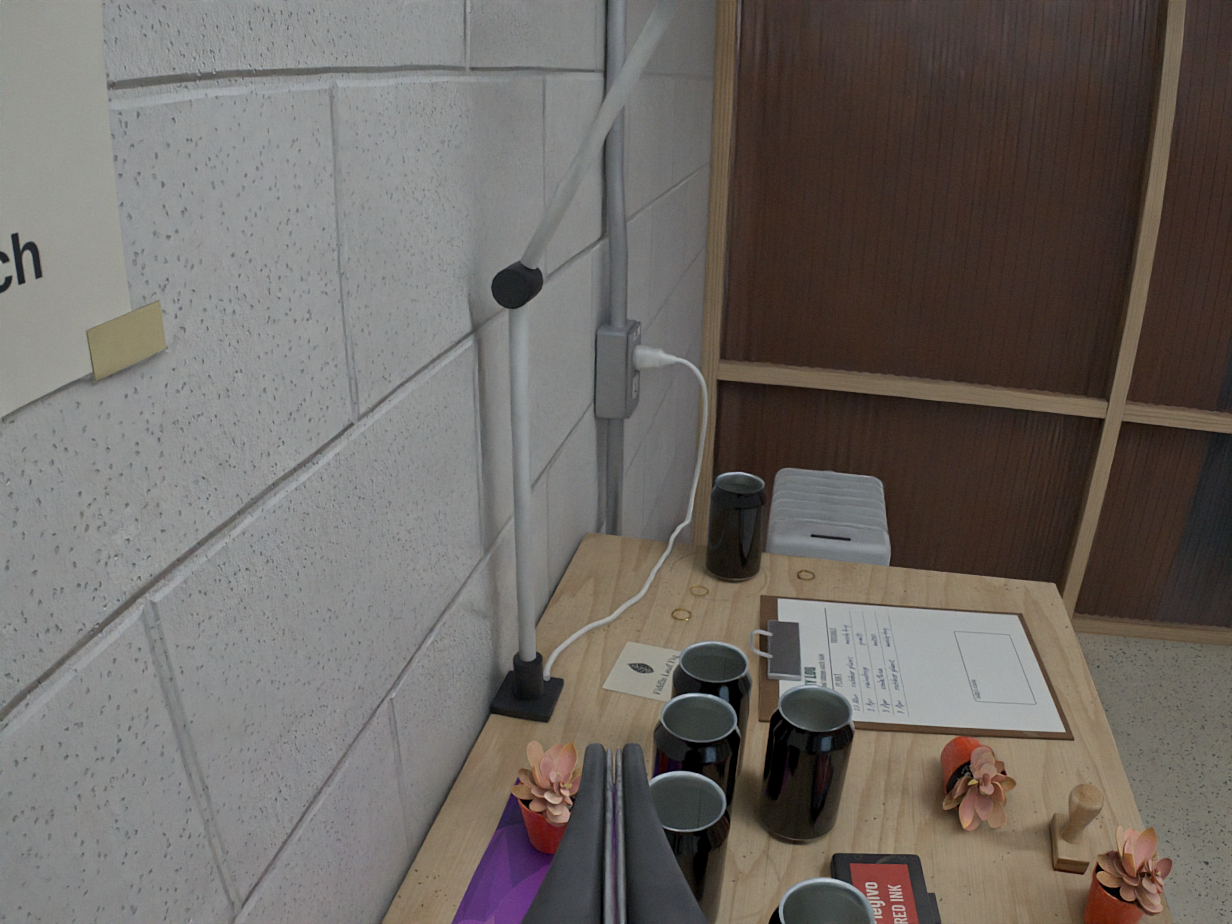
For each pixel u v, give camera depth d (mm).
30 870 293
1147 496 2392
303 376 475
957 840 700
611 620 993
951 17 2029
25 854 290
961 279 2282
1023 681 889
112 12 293
